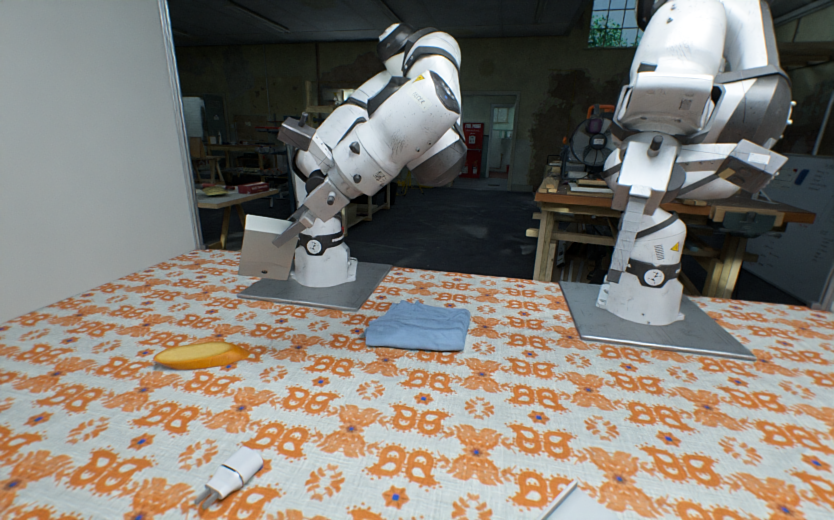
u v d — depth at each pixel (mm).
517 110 8355
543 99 8187
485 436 545
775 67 446
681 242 821
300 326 835
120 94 1028
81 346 740
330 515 428
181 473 475
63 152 905
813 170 3405
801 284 3188
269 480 468
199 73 9850
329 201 522
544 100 8188
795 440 551
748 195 2276
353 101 930
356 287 1022
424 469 489
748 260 2217
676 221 817
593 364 722
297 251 1044
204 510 430
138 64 1071
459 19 6875
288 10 6596
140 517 420
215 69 9717
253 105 9760
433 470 488
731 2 523
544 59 7967
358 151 508
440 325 819
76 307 896
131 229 1093
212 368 683
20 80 812
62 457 493
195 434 536
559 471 491
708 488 472
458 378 672
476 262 3909
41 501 436
